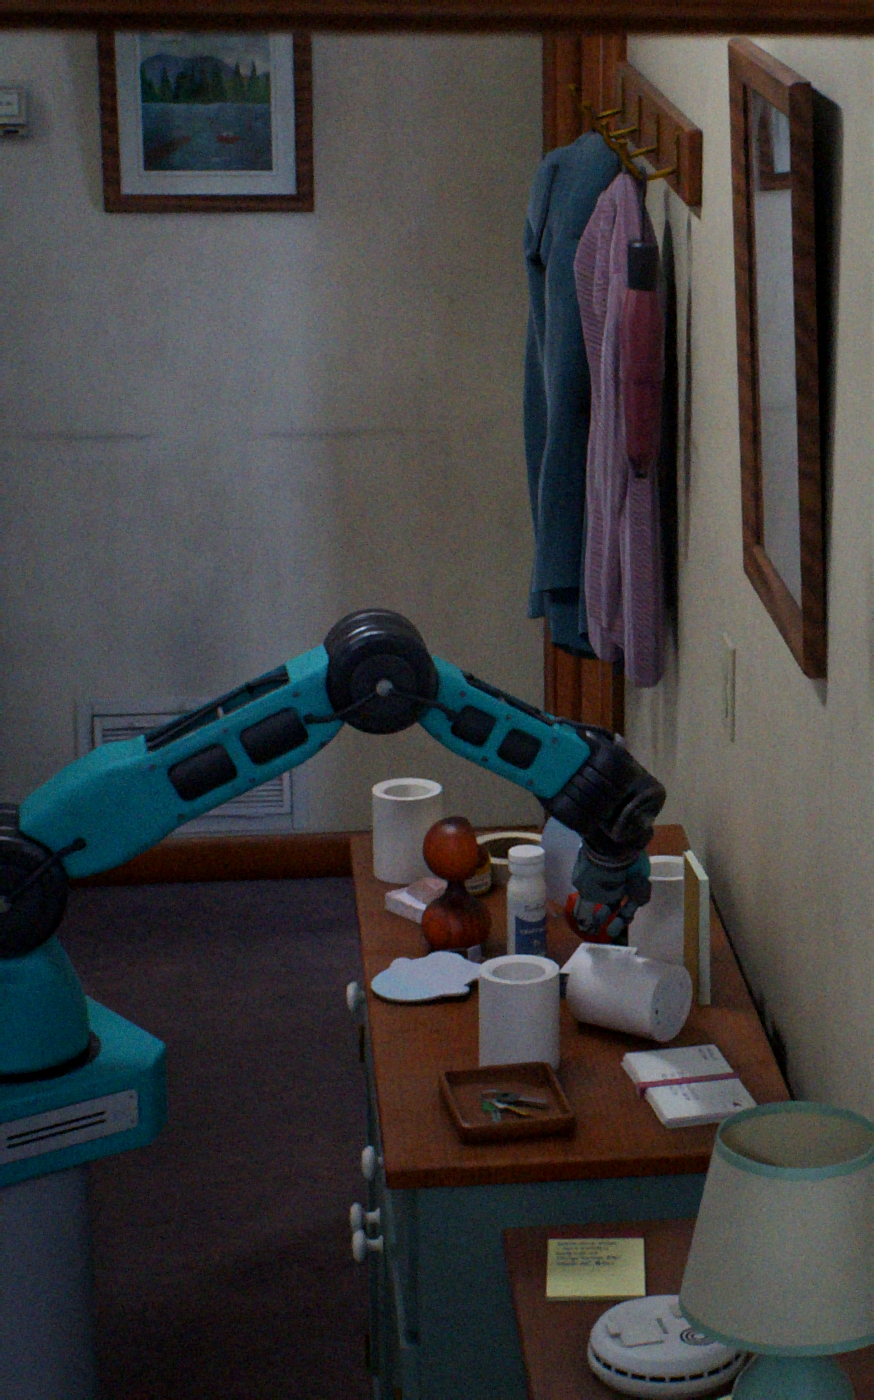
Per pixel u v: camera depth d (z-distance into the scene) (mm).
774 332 3286
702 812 4082
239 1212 4868
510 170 5953
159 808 3044
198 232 5885
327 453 6036
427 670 3063
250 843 6203
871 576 2927
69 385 5918
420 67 5874
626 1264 2952
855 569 3003
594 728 3158
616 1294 2897
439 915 3606
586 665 5972
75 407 5931
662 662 4263
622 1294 2897
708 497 3950
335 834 6231
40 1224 3080
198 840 6185
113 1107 3074
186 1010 5604
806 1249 2461
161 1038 5485
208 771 3058
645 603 4224
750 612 3643
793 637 3248
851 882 3068
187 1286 4640
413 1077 3295
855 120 2942
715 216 3827
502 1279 3161
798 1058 3401
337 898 6139
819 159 3130
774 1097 3270
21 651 6035
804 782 3316
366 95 5871
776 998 3536
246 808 6183
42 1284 3096
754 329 3420
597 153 4474
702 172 3924
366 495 6070
